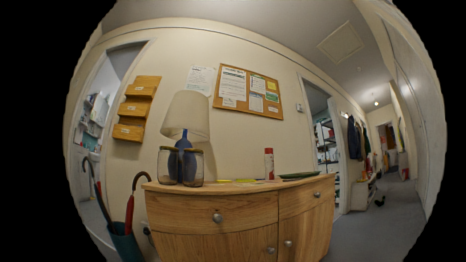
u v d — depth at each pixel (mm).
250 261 312
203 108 522
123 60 959
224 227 327
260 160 843
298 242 428
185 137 516
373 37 766
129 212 267
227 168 726
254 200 402
